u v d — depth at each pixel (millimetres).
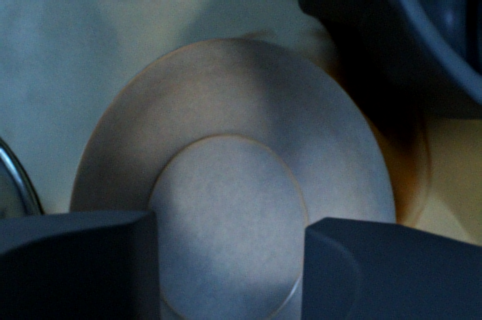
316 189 201
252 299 205
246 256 206
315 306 71
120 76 211
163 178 205
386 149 216
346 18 172
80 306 68
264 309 205
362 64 218
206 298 204
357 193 184
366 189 178
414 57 140
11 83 208
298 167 204
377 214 174
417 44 121
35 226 68
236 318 204
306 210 208
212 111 197
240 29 216
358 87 217
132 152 188
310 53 217
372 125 216
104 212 95
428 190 217
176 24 214
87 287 69
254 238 206
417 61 141
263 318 205
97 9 212
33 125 207
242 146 208
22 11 210
